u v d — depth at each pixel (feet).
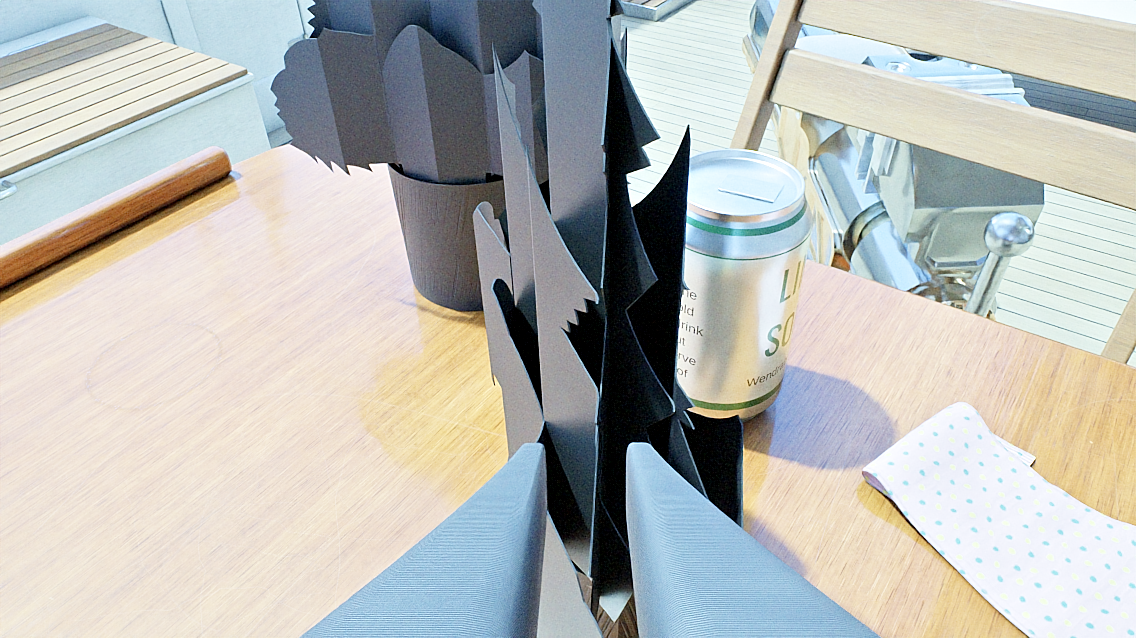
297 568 1.136
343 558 1.146
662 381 0.720
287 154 2.088
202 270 1.702
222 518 1.207
